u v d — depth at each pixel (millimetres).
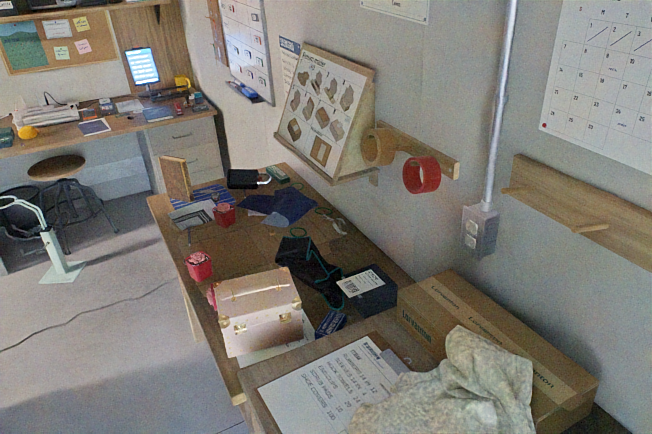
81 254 3124
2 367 2359
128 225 3391
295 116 1693
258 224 1814
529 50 903
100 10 2963
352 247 1661
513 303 1136
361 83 1387
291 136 1704
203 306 1451
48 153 3351
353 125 1401
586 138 848
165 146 3050
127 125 2913
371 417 949
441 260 1351
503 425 917
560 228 953
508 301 1149
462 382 938
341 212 1874
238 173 2038
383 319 1219
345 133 1430
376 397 1023
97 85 3349
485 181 1070
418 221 1400
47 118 2948
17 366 2358
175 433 1997
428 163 1185
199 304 1460
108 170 3625
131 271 2940
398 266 1558
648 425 905
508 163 1026
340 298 1431
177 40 3449
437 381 1004
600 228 823
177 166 1909
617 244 827
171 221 1874
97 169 3587
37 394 2210
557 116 887
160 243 3178
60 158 3157
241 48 2367
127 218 3473
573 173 892
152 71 3332
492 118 1032
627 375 914
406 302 1143
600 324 934
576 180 874
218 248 1697
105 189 3675
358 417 963
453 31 1064
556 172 903
